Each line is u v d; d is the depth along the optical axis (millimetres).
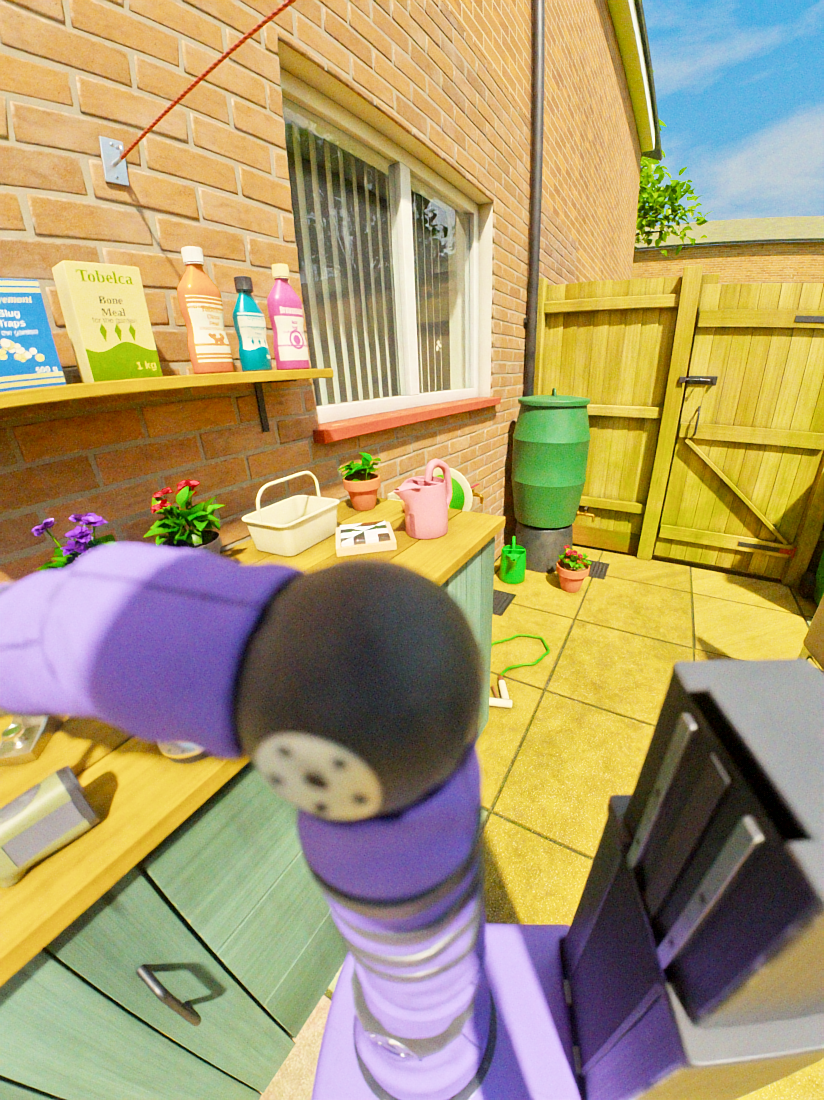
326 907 724
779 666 232
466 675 135
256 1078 603
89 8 491
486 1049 369
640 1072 228
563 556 2423
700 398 2311
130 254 684
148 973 387
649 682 1736
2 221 510
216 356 770
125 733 473
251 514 971
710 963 181
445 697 124
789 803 156
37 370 538
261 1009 594
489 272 2049
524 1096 333
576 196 3120
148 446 796
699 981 188
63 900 299
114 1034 364
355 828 129
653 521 2711
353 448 1362
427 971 201
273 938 596
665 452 2511
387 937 170
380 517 1183
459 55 1403
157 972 411
